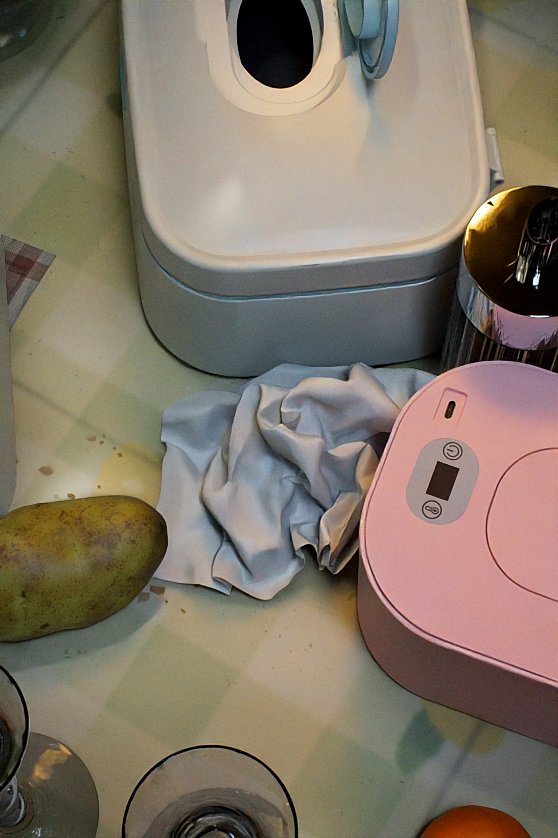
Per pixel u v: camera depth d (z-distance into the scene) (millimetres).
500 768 753
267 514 779
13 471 796
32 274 850
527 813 745
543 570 680
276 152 750
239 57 797
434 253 741
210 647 775
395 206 745
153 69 776
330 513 774
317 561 791
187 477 792
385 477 695
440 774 752
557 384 712
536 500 692
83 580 745
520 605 675
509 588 677
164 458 798
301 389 758
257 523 778
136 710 764
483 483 695
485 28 908
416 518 689
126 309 843
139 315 841
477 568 680
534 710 709
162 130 763
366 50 760
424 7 785
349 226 744
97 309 843
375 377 781
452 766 753
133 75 774
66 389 826
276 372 802
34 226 861
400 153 751
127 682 769
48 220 863
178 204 748
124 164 875
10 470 786
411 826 743
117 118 886
